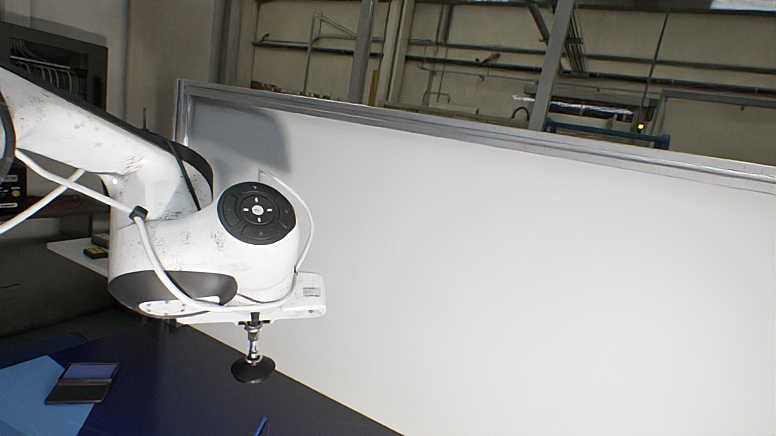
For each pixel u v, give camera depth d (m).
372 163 0.989
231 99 1.117
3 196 1.925
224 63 2.314
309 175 1.077
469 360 0.932
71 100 0.346
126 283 0.378
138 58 2.514
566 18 1.561
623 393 0.796
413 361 0.997
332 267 1.075
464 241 0.907
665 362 0.759
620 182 0.761
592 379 0.819
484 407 0.928
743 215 0.685
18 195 1.968
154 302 0.393
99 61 2.127
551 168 0.812
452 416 0.966
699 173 0.673
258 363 0.670
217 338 1.306
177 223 0.391
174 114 1.226
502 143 0.809
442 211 0.923
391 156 0.965
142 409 0.965
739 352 0.707
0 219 1.911
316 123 1.049
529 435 0.888
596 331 0.806
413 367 0.999
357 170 1.010
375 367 1.048
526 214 0.842
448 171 0.907
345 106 0.960
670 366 0.756
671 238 0.734
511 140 0.810
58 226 2.461
